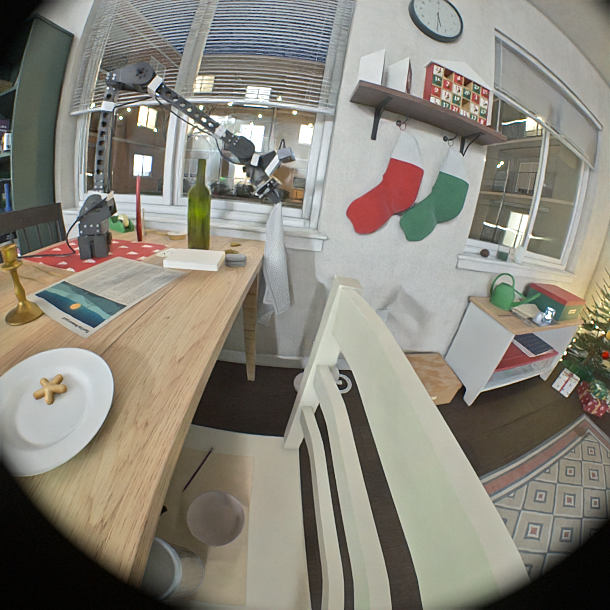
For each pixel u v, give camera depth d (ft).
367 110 2.682
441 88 2.288
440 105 2.241
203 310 1.214
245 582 0.384
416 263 3.507
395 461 0.371
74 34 1.356
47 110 1.613
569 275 4.188
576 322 3.048
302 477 1.985
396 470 0.356
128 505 0.243
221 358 3.650
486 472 1.940
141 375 0.667
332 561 0.373
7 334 0.442
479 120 2.464
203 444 1.134
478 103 2.380
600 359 3.336
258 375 3.536
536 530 0.898
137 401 0.557
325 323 0.958
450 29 2.214
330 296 0.980
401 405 0.411
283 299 2.466
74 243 1.652
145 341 0.846
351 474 0.516
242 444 1.222
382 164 2.949
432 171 3.050
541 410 2.865
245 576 0.415
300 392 1.136
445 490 0.218
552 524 0.869
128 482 0.300
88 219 1.355
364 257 3.366
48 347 0.544
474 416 2.990
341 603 0.220
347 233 3.215
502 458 2.102
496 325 3.105
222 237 2.824
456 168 2.783
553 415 2.671
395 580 0.812
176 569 0.248
